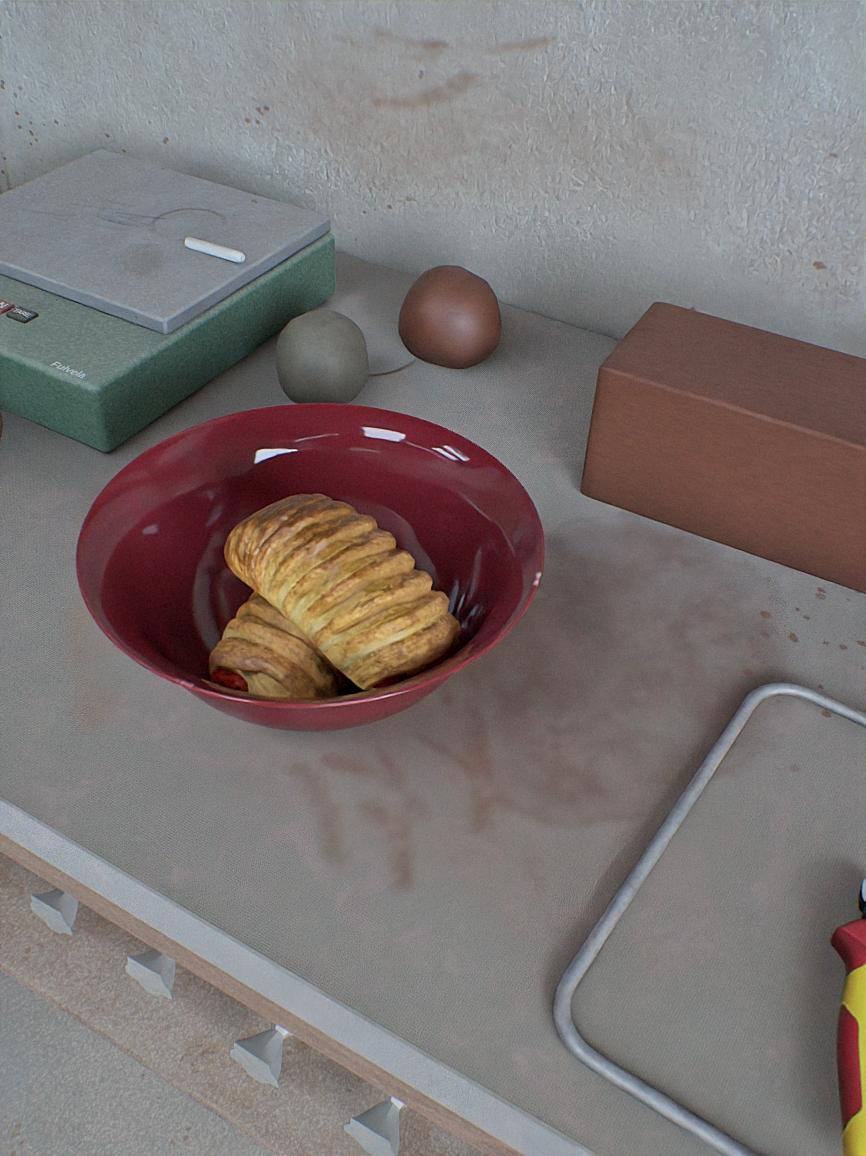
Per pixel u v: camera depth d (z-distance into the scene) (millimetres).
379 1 1033
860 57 854
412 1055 567
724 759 707
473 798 678
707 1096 550
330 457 788
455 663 610
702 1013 582
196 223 1051
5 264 983
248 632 653
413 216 1149
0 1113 1300
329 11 1065
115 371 888
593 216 1046
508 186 1074
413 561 660
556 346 1073
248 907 618
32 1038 1367
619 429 846
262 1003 698
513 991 587
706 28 900
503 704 735
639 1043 568
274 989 611
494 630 634
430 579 657
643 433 837
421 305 996
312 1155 1129
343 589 626
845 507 791
